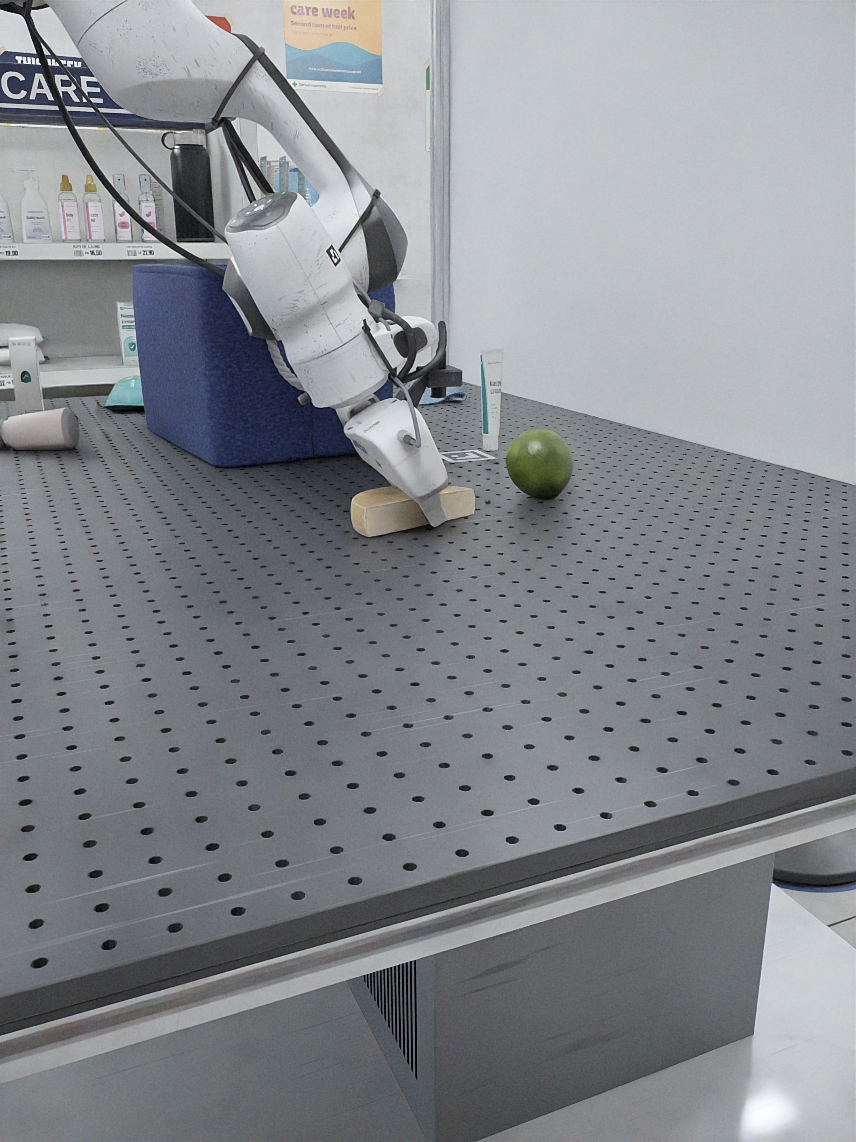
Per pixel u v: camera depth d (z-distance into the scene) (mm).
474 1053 877
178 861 435
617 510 1022
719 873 940
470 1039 870
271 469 1221
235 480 1163
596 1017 928
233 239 843
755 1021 1052
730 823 488
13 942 385
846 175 1083
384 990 973
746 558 861
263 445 1233
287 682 616
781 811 500
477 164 1860
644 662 644
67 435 1325
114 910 403
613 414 1553
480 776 505
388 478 956
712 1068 991
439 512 946
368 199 930
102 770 512
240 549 892
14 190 2333
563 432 1463
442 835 454
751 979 1005
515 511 1019
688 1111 942
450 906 430
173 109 893
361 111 4998
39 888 420
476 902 449
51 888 417
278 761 521
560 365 1679
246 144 2177
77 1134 920
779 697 593
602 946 904
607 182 1489
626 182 1446
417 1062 907
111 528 962
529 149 1683
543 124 1632
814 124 1115
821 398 1156
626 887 485
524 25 1647
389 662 646
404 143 5131
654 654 657
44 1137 917
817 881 1638
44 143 2331
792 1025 1046
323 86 4888
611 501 1059
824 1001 1079
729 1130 921
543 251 1683
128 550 891
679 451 1321
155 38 851
